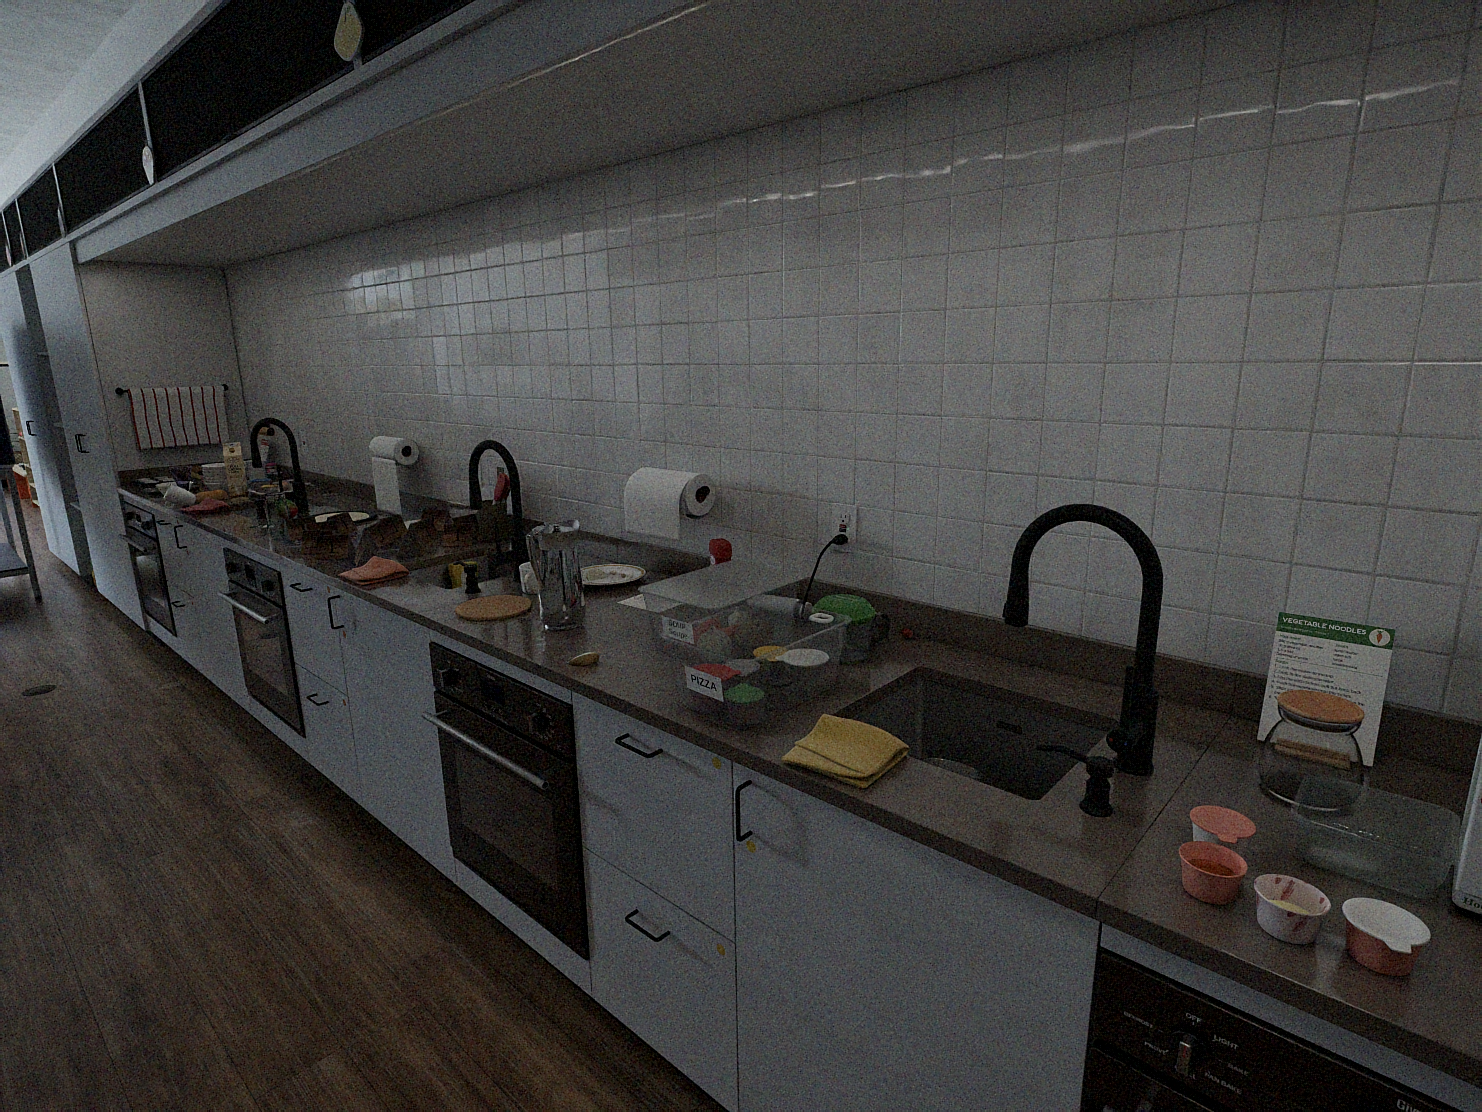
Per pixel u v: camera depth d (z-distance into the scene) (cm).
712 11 124.3
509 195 259.2
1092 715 143.9
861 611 166.2
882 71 152.2
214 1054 185.3
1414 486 120.8
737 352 206.2
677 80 155.3
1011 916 106.4
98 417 427.5
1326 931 89.2
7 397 1042.8
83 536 564.7
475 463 238.8
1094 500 152.8
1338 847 104.0
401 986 204.4
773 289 194.8
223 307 451.9
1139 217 139.0
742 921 144.4
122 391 419.8
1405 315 118.0
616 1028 190.6
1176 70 131.5
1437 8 110.0
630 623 195.5
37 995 203.5
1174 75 131.8
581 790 173.0
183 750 330.8
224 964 212.9
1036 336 154.5
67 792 299.8
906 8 124.4
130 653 442.5
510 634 189.1
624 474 245.8
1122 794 117.2
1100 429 149.7
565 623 190.3
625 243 226.8
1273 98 123.7
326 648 263.1
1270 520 134.1
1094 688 153.8
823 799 122.1
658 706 149.1
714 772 142.0
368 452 366.1
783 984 139.9
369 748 253.4
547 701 174.2
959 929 112.5
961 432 168.6
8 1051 187.0
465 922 227.2
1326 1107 84.0
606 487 252.9
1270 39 122.6
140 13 465.4
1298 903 90.8
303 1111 170.8
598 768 167.0
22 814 285.6
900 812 113.5
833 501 194.3
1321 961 84.9
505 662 185.1
